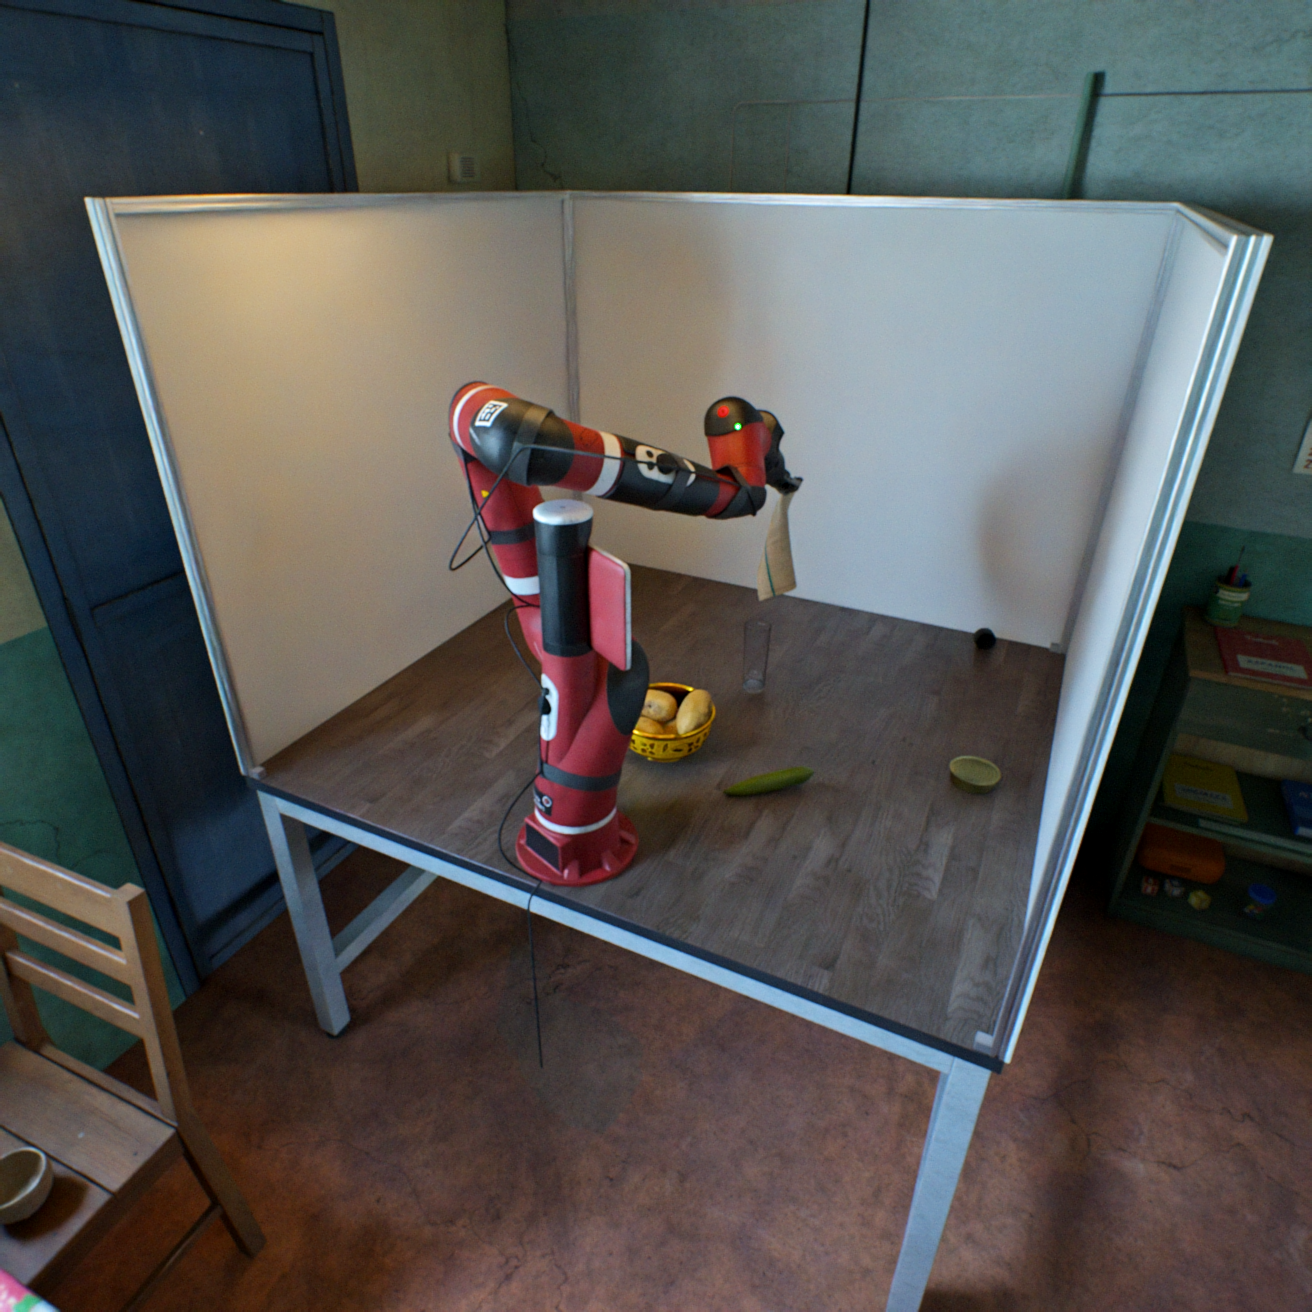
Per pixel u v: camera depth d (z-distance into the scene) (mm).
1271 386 1994
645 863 1467
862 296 1994
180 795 1984
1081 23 1866
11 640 1571
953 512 2115
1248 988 2179
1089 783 924
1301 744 1956
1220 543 2181
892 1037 1228
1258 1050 2023
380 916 2064
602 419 2429
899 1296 1487
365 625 1882
